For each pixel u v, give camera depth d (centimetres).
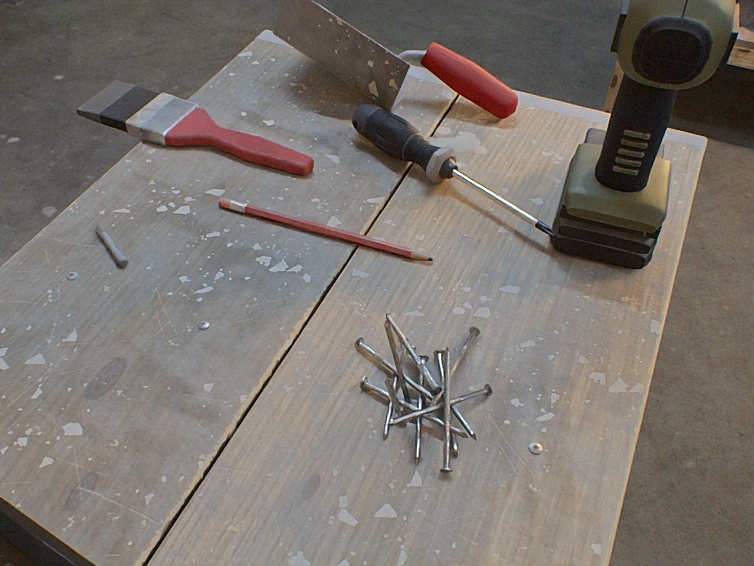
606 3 240.7
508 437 44.4
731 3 37.9
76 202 58.1
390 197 60.1
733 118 197.4
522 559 39.4
